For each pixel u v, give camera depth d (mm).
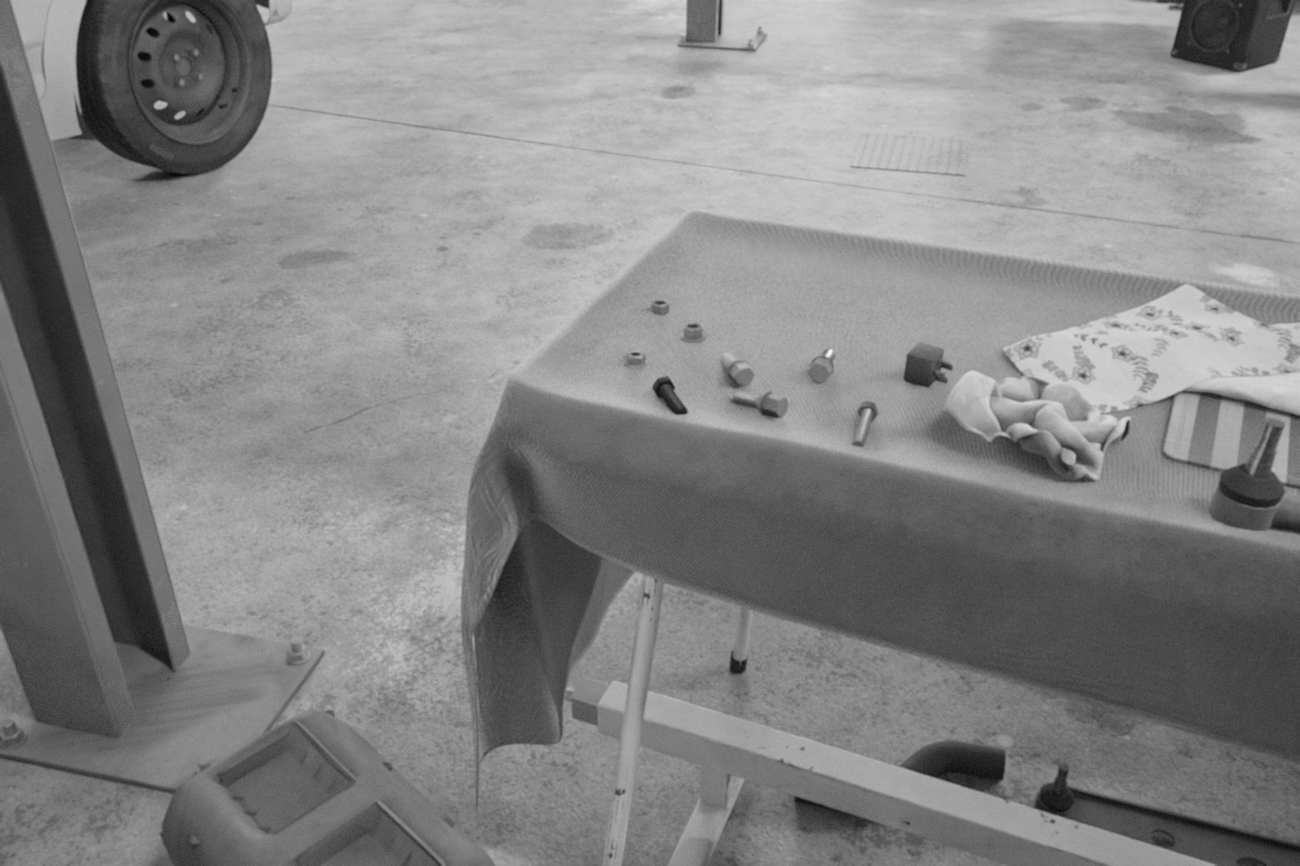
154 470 2186
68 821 1499
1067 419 944
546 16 5454
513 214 3307
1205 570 825
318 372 2511
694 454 951
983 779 1554
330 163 3676
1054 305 1172
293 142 3853
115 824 1494
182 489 2133
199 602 1862
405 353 2586
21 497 1400
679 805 1515
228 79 3624
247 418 2347
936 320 1144
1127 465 923
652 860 1443
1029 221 3255
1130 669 880
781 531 943
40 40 3060
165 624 1667
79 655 1529
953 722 1640
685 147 3819
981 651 924
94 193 3436
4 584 1492
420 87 4423
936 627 929
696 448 950
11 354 1318
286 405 2391
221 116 3621
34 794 1537
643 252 1258
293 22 5324
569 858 1446
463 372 2512
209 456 2227
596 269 2980
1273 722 856
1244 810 1514
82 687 1562
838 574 943
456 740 1611
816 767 1394
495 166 3657
